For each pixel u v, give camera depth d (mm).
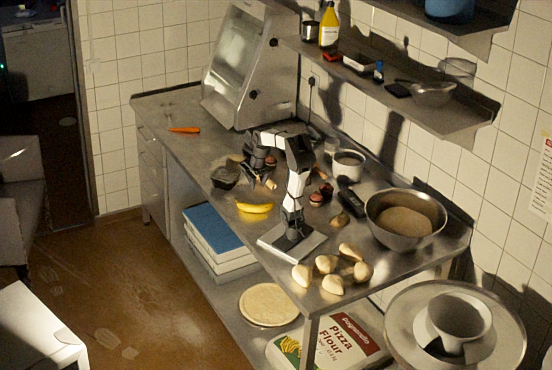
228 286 3170
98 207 3956
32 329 2085
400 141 2639
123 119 3799
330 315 2797
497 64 2057
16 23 5426
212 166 2963
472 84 2187
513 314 1986
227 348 3021
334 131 3078
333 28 2734
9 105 5716
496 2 2011
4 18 5576
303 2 3163
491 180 2168
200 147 3133
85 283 3506
